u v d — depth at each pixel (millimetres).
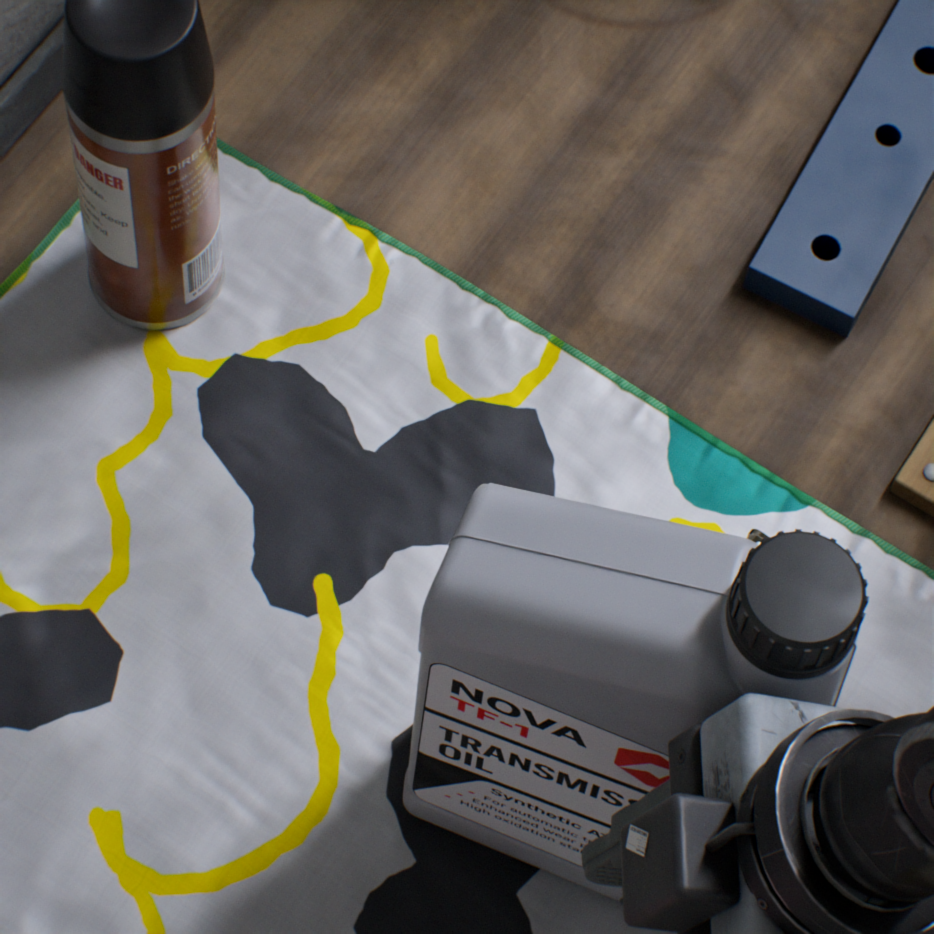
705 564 855
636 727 886
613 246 1177
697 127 1206
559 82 1212
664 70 1218
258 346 1145
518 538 881
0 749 1062
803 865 768
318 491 1118
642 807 881
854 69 1224
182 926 1036
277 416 1131
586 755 928
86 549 1100
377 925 1040
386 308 1156
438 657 903
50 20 1202
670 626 847
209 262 1121
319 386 1138
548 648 868
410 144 1193
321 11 1221
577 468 1128
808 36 1230
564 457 1130
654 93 1212
